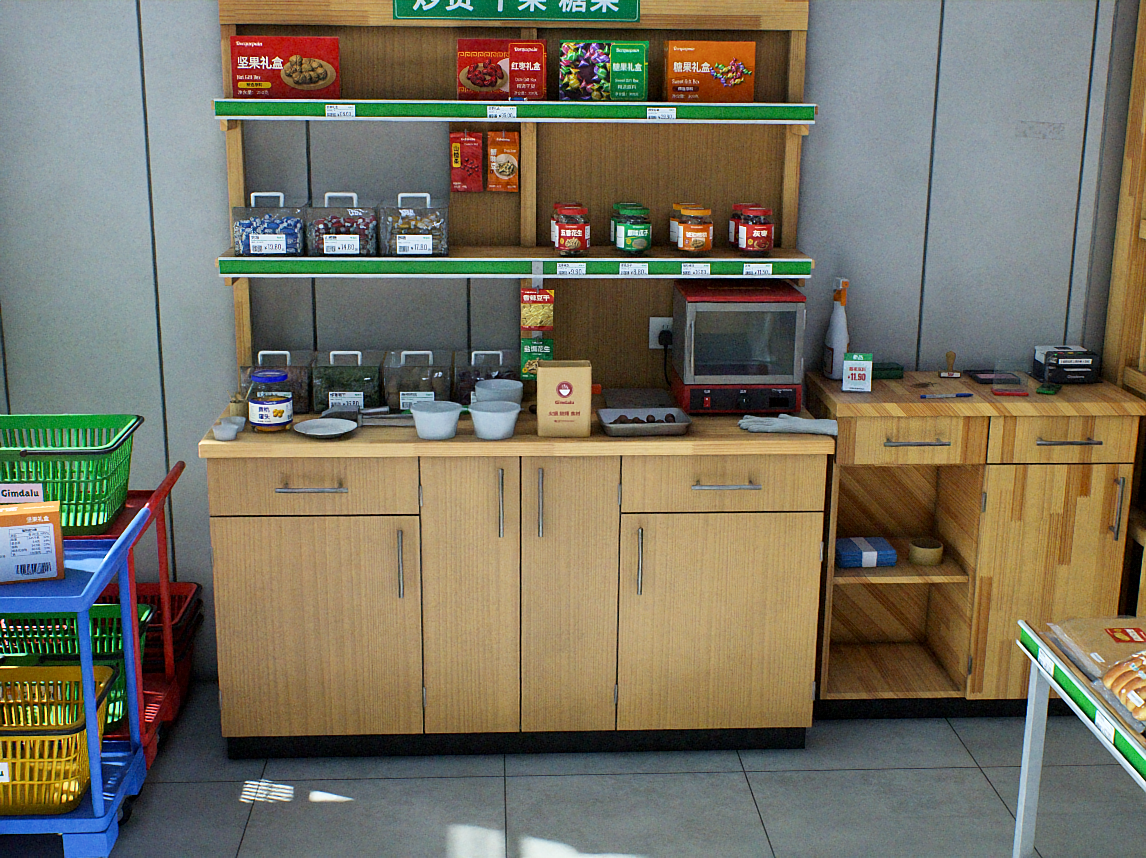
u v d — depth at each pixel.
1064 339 3.969
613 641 3.535
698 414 3.649
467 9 3.582
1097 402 3.608
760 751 3.690
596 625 3.521
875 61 3.742
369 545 3.435
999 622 3.761
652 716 3.592
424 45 3.637
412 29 3.625
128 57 3.631
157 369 3.836
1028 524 3.696
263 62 3.496
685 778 3.548
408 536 3.435
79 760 3.018
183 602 3.958
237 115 3.447
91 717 2.912
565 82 3.554
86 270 3.759
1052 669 2.641
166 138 3.687
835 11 3.704
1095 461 3.663
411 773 3.558
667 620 3.529
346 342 3.848
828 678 3.896
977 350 3.956
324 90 3.526
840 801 3.446
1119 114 3.814
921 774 3.580
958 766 3.623
